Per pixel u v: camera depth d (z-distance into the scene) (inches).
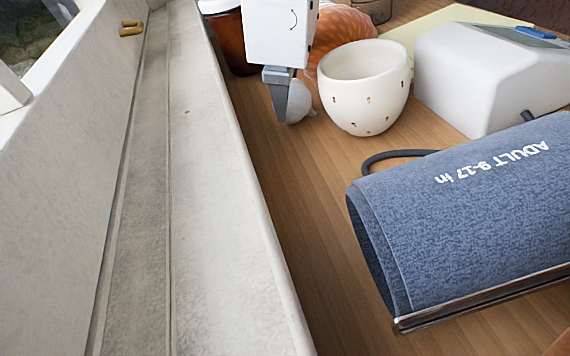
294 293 6.01
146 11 23.34
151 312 5.96
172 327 5.66
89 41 11.06
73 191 6.91
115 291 6.51
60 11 58.57
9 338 4.33
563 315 7.04
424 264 5.84
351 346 7.64
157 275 6.54
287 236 10.39
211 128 10.11
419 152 11.26
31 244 5.30
